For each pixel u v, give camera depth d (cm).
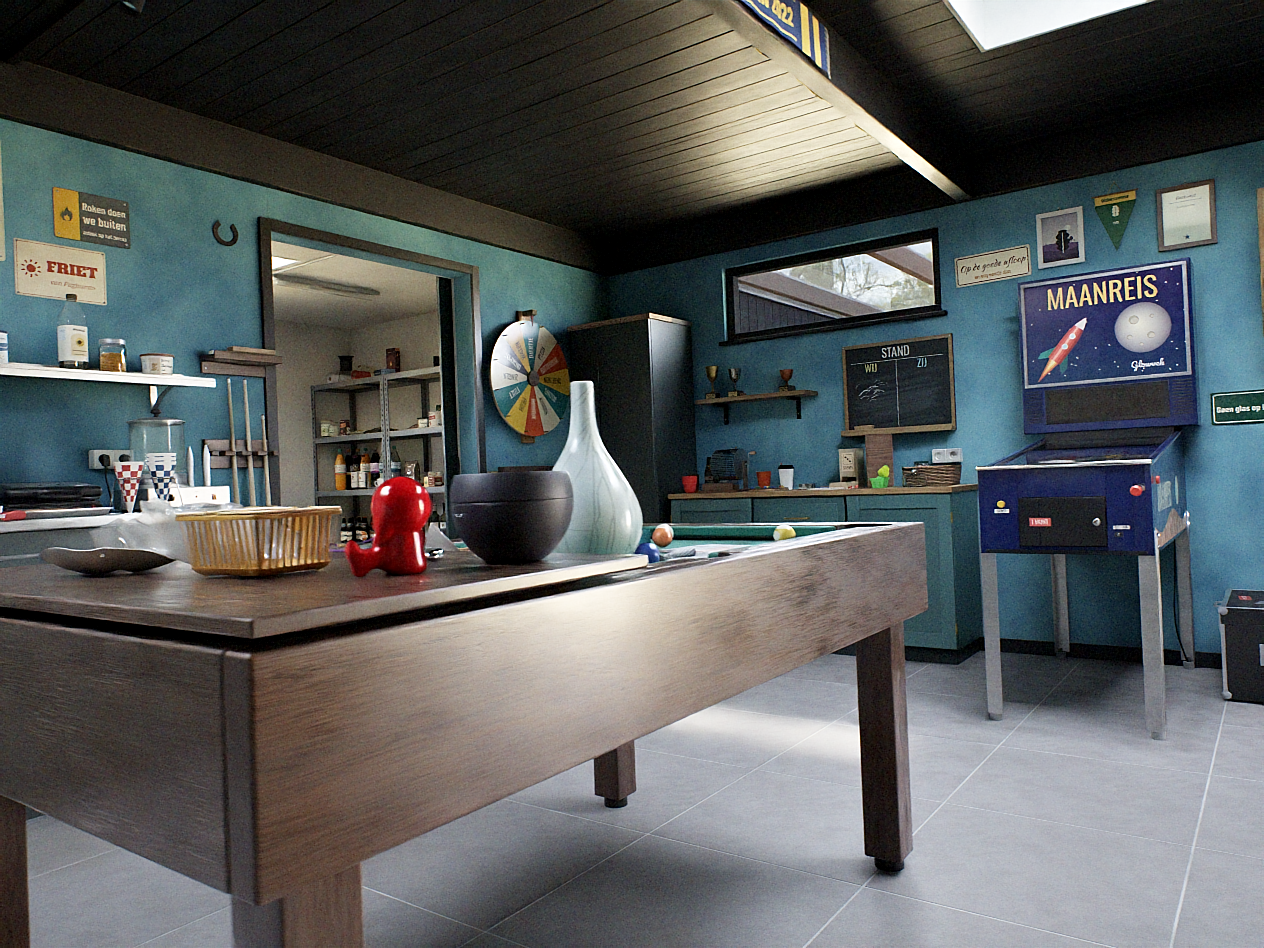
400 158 422.0
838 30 316.3
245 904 85.1
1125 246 416.1
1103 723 321.7
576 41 316.5
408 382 708.9
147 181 351.5
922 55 338.3
